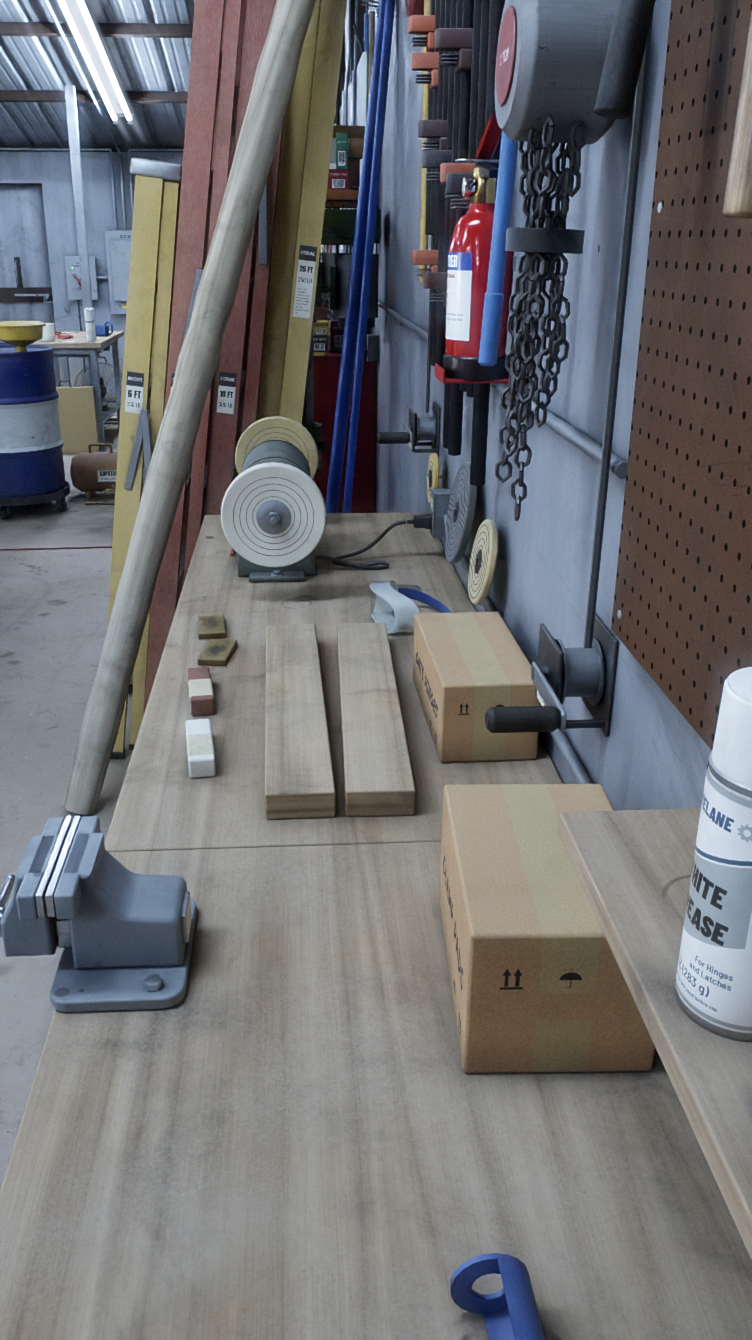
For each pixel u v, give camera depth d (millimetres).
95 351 8149
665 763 1017
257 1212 778
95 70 7989
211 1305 708
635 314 1077
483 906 892
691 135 849
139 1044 942
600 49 983
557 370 1153
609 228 1157
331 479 3873
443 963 1051
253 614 2031
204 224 2872
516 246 1097
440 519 2327
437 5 2074
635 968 625
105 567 5439
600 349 1202
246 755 1475
